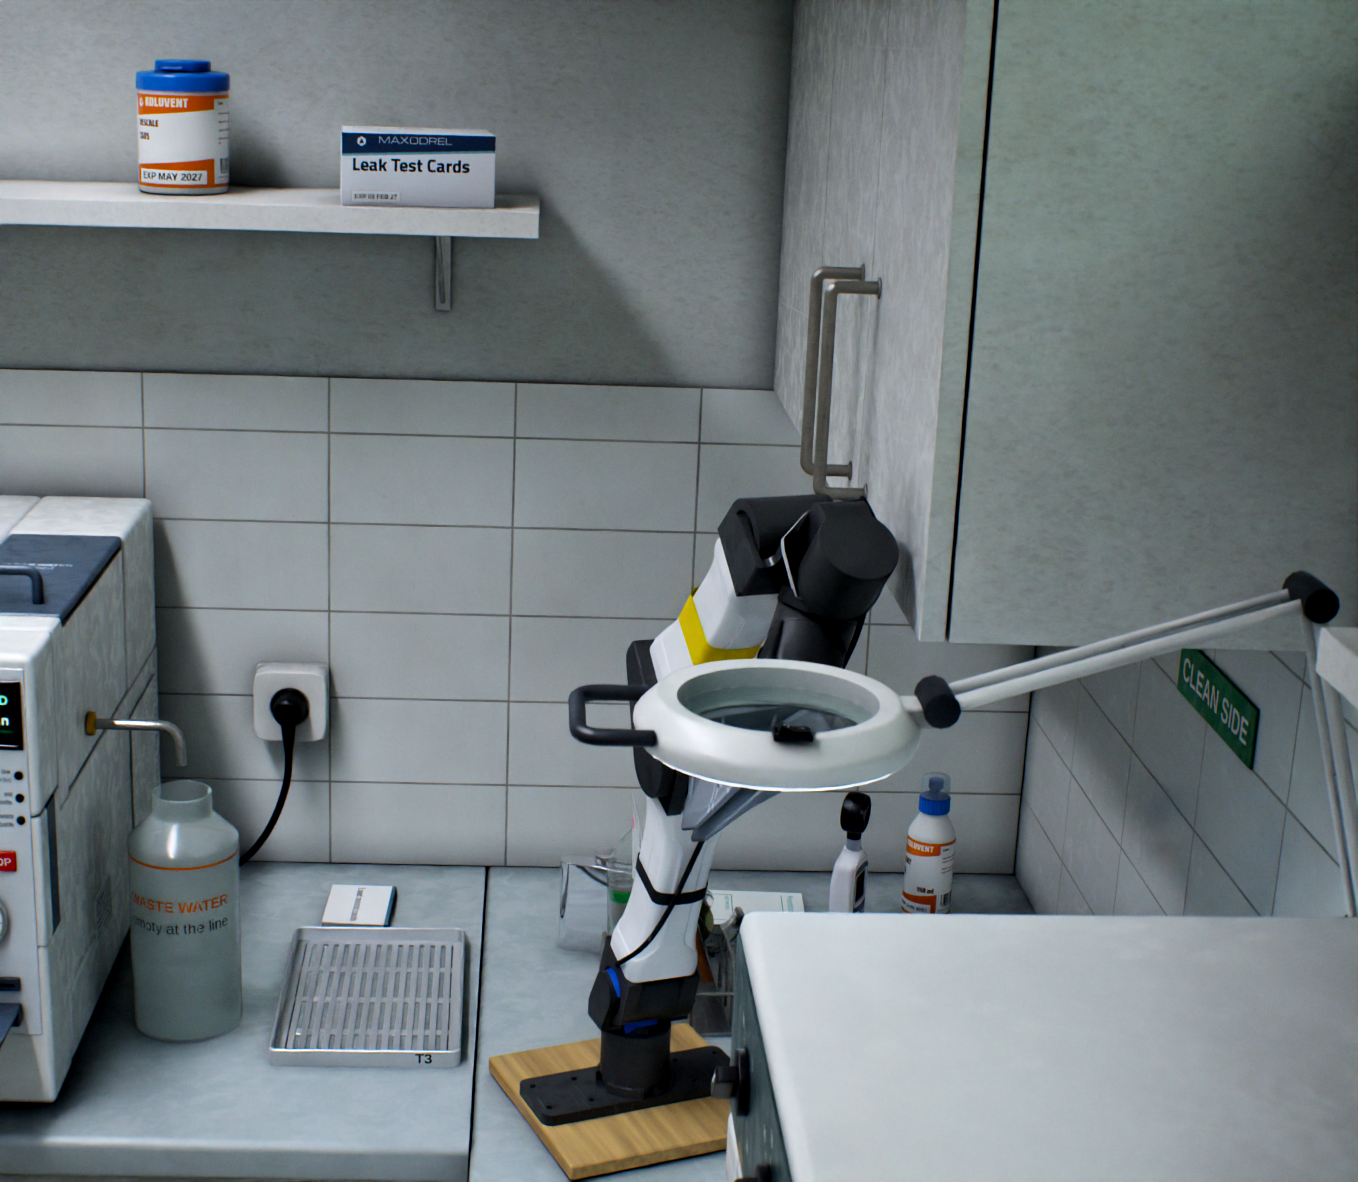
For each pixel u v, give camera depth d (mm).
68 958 1862
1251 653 1658
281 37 2149
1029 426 1356
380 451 2265
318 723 2307
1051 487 1368
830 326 1587
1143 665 1951
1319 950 1046
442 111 2178
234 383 2236
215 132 2061
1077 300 1336
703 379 2270
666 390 2264
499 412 2261
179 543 2280
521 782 2377
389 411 2254
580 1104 1841
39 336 2218
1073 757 2193
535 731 2361
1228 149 1315
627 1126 1827
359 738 2352
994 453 1360
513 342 2248
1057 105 1302
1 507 2170
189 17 2138
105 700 2013
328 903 2266
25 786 1732
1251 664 1657
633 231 2223
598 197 2211
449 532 2294
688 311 2249
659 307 2247
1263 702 1627
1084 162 1312
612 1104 1843
